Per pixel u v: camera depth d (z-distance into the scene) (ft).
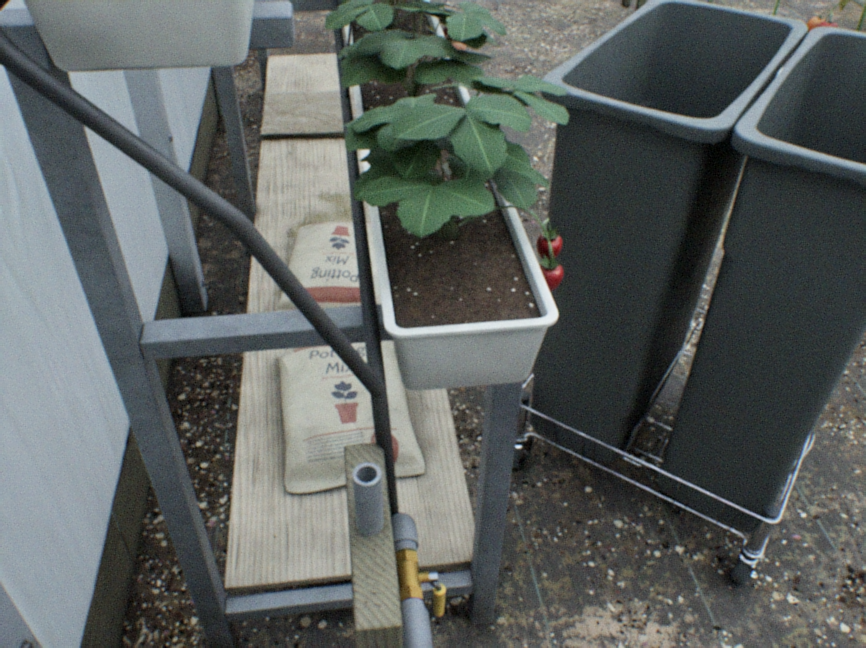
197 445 5.561
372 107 3.721
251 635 4.456
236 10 1.738
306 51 11.527
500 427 3.396
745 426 4.099
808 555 4.899
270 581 4.191
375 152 2.743
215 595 3.957
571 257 4.140
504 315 2.506
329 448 4.698
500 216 2.971
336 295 5.908
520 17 12.790
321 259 6.128
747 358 3.849
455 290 2.589
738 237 3.531
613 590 4.697
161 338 2.844
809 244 3.329
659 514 5.132
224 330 2.883
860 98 4.299
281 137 8.260
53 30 1.713
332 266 6.048
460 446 5.575
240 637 4.446
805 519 5.111
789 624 4.536
